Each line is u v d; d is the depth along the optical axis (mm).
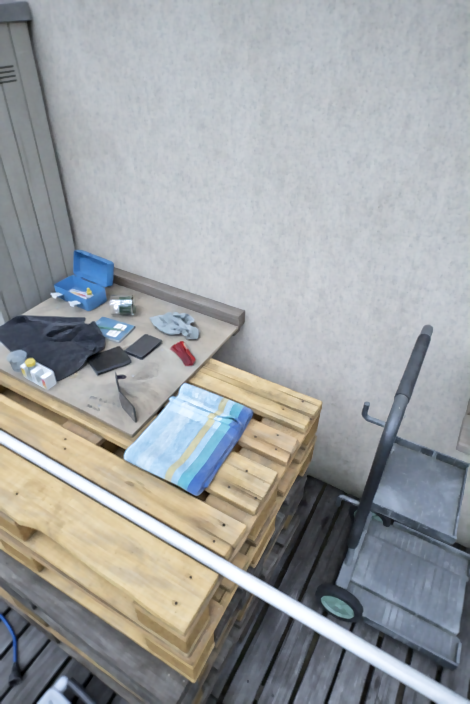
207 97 1406
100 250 2041
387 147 1229
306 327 1696
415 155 1206
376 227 1362
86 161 1796
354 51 1148
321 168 1349
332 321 1624
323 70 1206
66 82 1639
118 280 2007
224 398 1441
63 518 1155
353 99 1208
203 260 1771
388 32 1092
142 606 1013
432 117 1141
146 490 1223
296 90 1266
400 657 1563
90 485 1220
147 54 1428
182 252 1803
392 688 1493
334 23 1137
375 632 1622
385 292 1461
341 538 1895
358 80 1178
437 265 1333
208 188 1582
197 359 1629
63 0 1471
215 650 1333
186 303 1870
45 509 1174
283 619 1649
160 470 1234
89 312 1846
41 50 1618
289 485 1439
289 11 1172
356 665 1542
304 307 1652
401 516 1283
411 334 1496
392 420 1018
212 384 1551
